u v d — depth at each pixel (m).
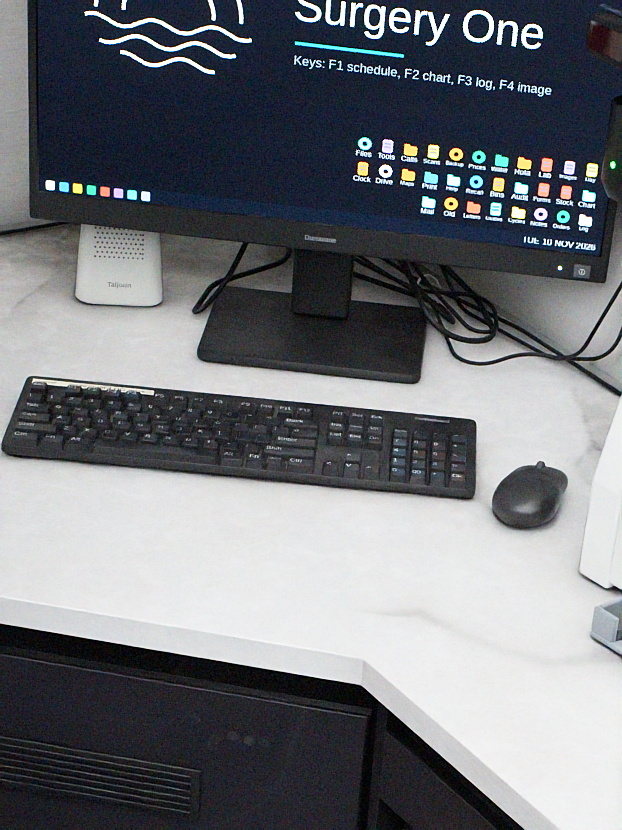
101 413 2.000
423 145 2.107
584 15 2.036
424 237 2.160
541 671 1.749
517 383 2.227
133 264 2.249
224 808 1.860
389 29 2.045
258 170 2.123
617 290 2.181
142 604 1.764
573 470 2.070
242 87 2.077
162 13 2.039
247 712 1.803
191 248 2.437
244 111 2.090
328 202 2.140
